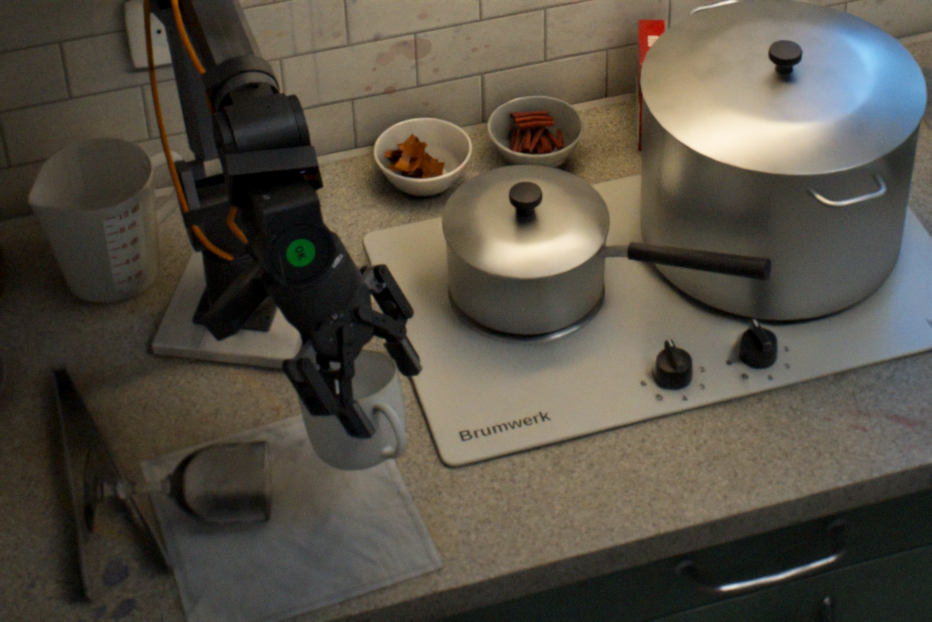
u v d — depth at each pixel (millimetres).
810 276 1936
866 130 1890
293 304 1640
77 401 1912
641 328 1979
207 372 1942
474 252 1927
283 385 1927
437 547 1765
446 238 1949
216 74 1645
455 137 2179
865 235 1931
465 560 1753
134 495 1816
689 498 1809
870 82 1941
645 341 1964
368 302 1702
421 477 1831
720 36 2005
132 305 2019
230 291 1686
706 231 1932
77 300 2026
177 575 1740
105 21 2018
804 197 1871
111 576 1742
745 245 1918
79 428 1884
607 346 1959
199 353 1948
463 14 2155
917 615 2056
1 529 1785
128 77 2066
